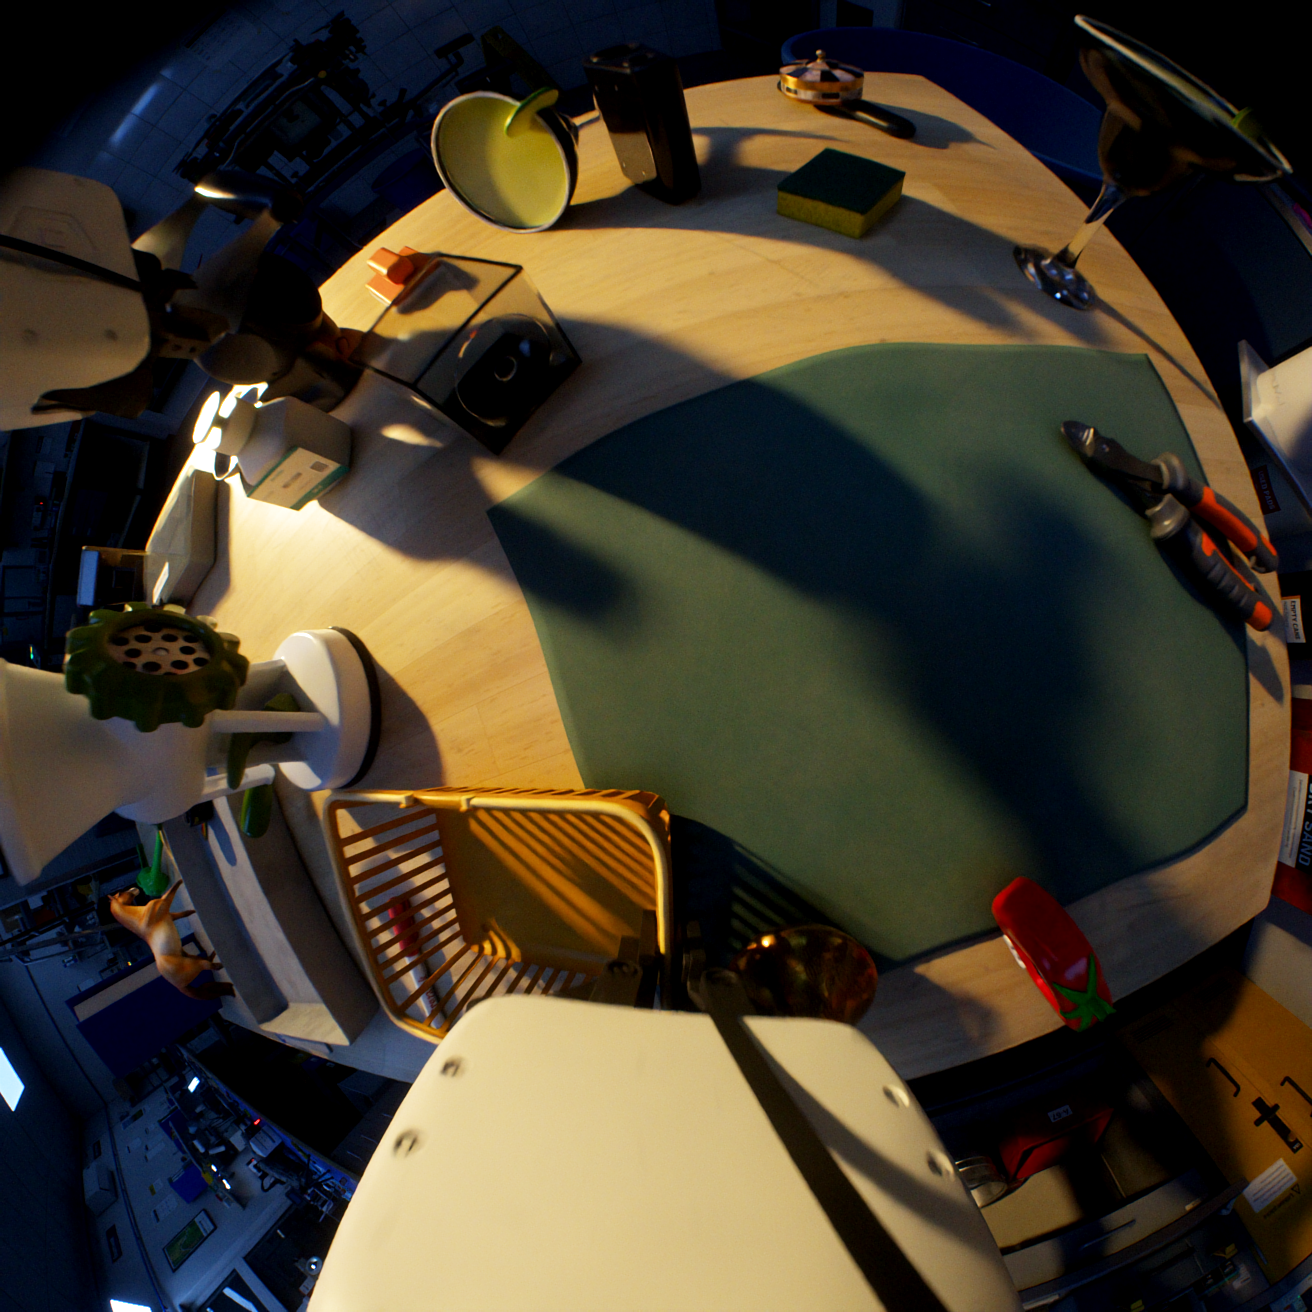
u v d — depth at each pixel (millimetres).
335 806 160
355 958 309
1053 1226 602
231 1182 1342
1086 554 125
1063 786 157
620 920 224
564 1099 55
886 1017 211
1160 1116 456
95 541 1338
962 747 168
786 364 135
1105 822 153
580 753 208
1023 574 139
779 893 205
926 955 194
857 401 134
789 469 154
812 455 149
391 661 224
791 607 171
